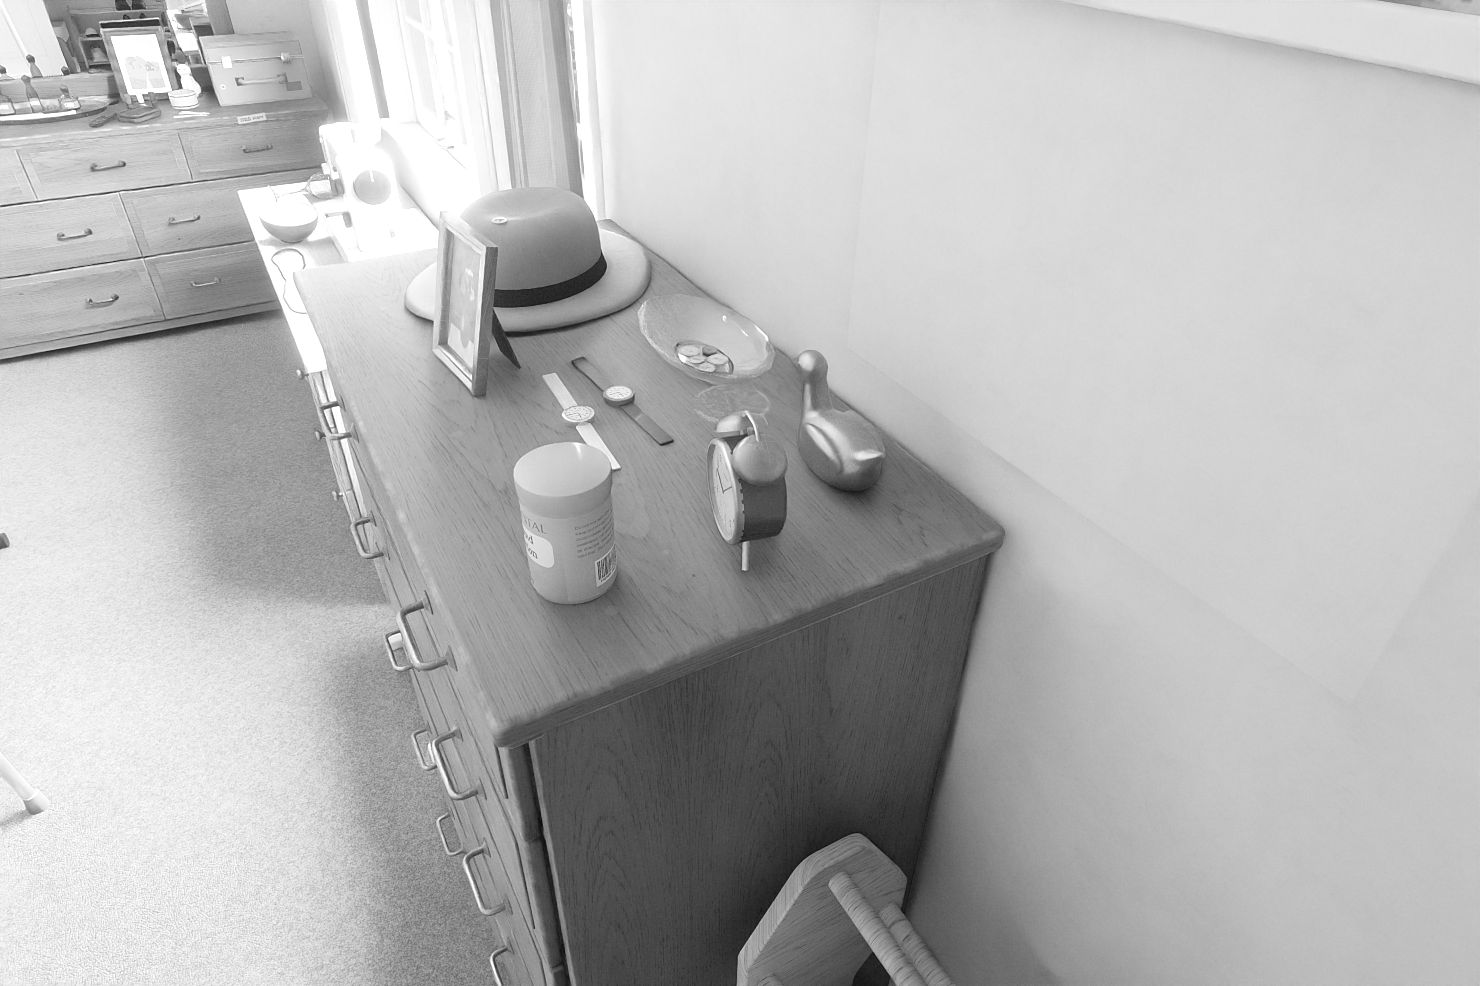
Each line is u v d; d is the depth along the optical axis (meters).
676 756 0.793
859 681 0.877
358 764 2.076
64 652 2.333
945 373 0.882
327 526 2.766
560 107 1.339
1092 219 0.684
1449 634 0.544
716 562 0.792
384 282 1.250
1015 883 1.019
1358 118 0.510
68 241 3.353
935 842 1.150
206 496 2.874
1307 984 0.707
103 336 3.583
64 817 1.952
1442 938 0.601
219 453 3.067
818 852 0.925
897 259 0.897
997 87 0.729
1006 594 0.894
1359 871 0.640
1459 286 0.491
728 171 1.138
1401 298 0.517
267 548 2.678
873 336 0.968
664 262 1.327
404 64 2.715
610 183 1.481
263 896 1.819
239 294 3.731
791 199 1.032
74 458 3.027
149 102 3.533
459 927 1.777
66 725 2.148
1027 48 0.693
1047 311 0.748
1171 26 0.590
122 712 2.182
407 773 2.060
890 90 0.839
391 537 1.160
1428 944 0.610
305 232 2.526
